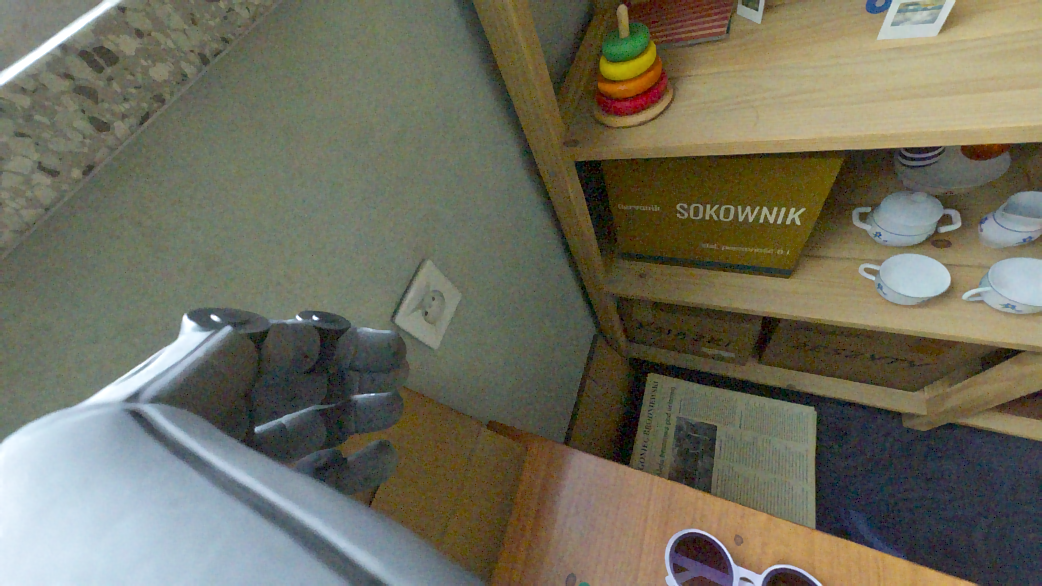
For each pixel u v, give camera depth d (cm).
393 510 33.4
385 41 32.6
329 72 28.5
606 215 102.0
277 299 27.3
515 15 38.4
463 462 40.2
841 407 100.4
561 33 62.9
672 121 47.4
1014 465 84.3
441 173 41.1
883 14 44.2
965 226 65.6
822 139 38.9
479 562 41.7
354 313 33.4
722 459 94.5
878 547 85.1
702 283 77.1
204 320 6.9
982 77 35.8
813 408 93.4
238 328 7.0
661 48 55.9
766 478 89.6
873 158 77.9
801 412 93.8
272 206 26.2
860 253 69.3
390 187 35.1
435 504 37.1
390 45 33.1
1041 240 60.7
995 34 37.8
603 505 43.4
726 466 93.5
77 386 19.1
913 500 87.0
